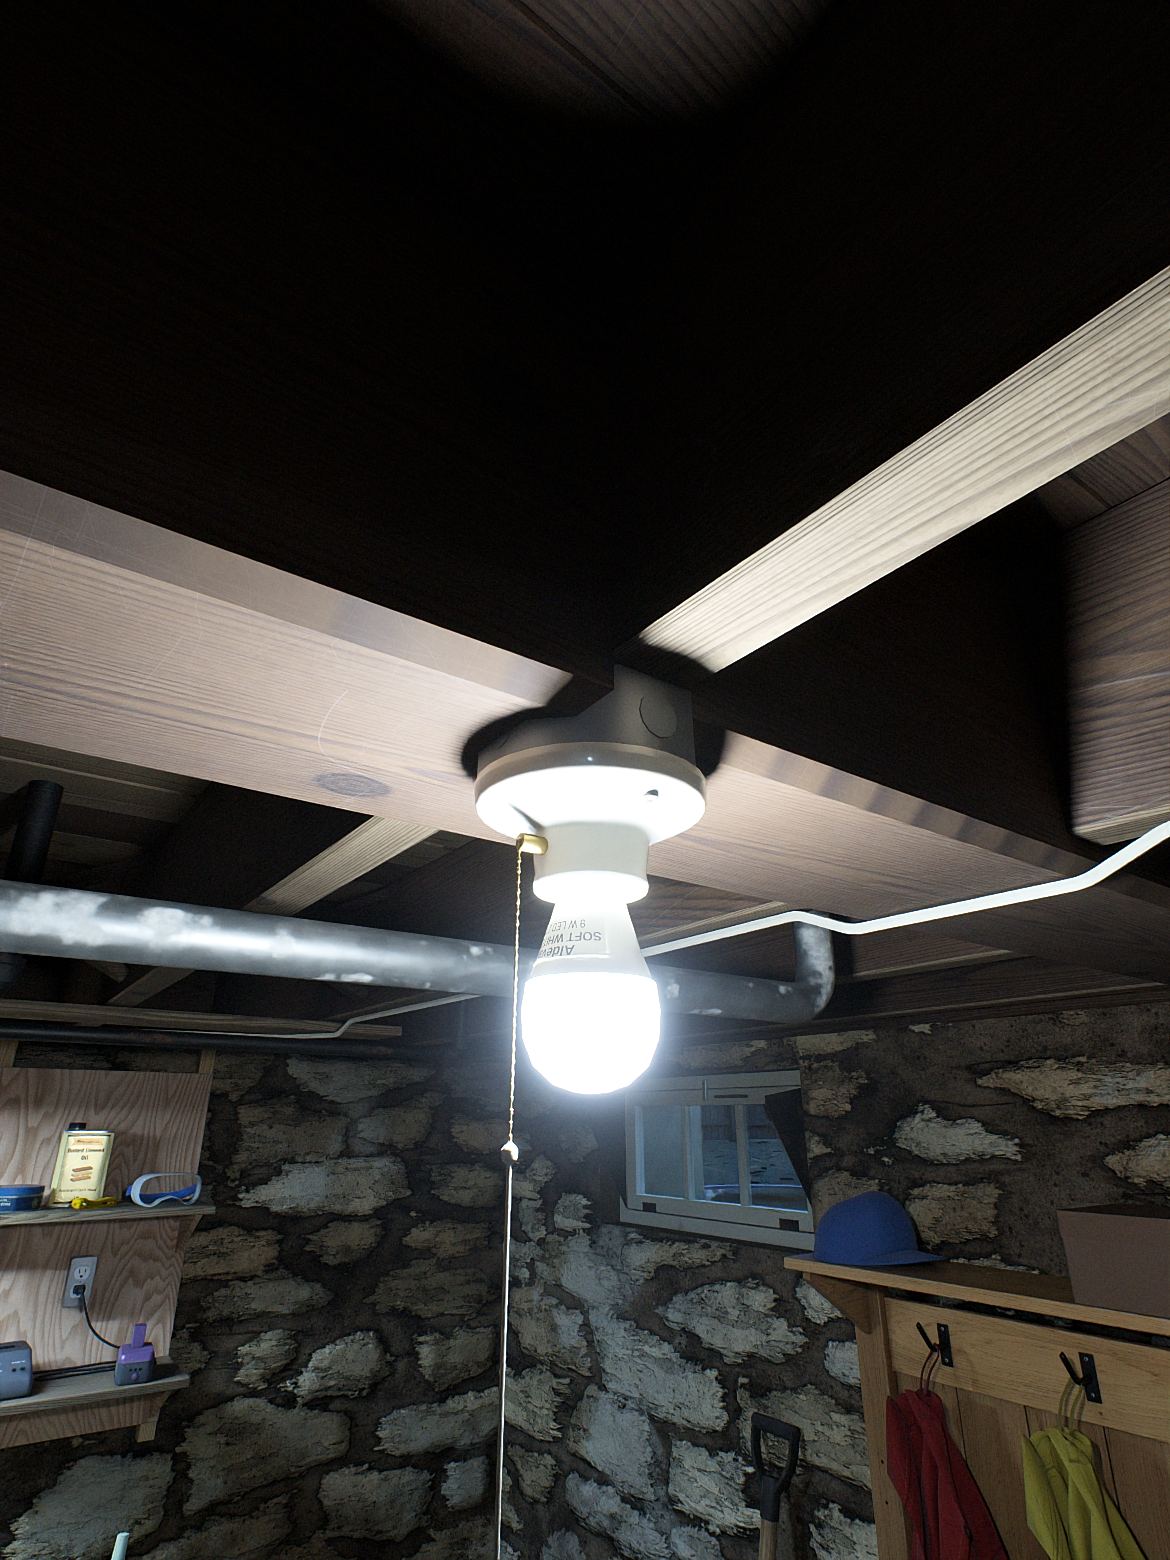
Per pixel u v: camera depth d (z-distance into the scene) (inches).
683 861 22.62
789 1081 82.85
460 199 16.60
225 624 11.89
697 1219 88.62
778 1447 70.85
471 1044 113.60
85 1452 79.94
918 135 11.37
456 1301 103.59
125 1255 84.09
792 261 13.05
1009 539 26.19
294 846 28.78
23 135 11.20
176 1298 85.46
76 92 11.89
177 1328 87.08
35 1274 79.62
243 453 11.70
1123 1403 49.96
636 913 38.58
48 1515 76.79
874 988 64.65
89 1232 82.96
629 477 15.69
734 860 22.52
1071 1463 48.17
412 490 13.30
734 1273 79.40
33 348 10.40
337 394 13.00
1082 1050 59.08
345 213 14.30
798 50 14.27
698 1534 75.42
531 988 14.26
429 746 15.74
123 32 12.70
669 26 13.97
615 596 15.15
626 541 15.26
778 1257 75.93
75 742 15.64
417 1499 94.92
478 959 29.04
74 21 12.24
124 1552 68.36
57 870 61.43
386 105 15.07
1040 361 9.09
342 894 67.98
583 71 14.57
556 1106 108.37
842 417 11.36
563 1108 106.92
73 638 12.26
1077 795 23.56
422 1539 94.31
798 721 17.57
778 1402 71.68
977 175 10.35
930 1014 68.19
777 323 13.01
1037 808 22.93
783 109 14.19
